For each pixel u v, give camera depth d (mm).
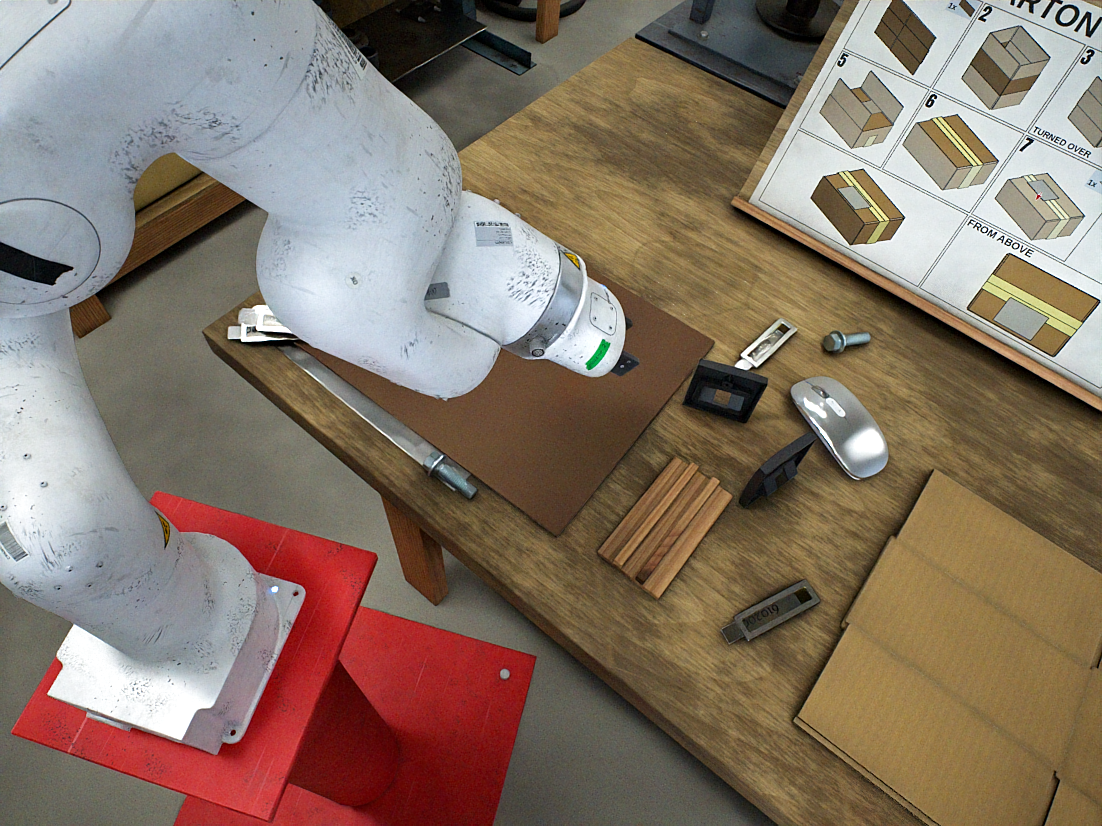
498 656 1366
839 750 519
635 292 763
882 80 734
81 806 1194
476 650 1370
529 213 821
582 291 447
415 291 339
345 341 335
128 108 222
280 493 1539
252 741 540
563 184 852
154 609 431
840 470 656
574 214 824
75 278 246
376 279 319
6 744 1237
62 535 344
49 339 403
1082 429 698
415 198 320
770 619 570
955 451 675
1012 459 673
